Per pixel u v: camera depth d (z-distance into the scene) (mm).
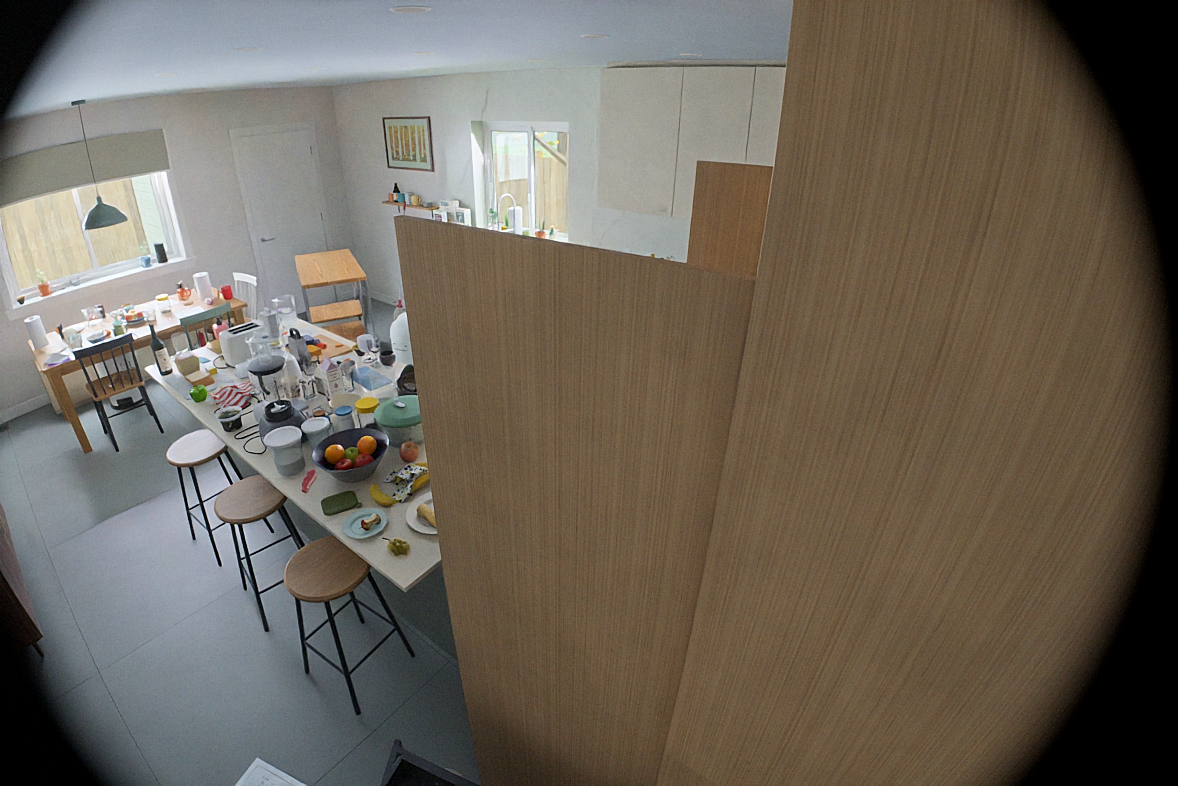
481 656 1258
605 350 685
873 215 429
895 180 409
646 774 1029
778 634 656
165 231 4970
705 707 798
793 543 595
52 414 4172
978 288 399
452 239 776
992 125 352
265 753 1923
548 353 747
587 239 4429
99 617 2417
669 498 714
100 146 4098
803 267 481
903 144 395
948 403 444
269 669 2263
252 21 1424
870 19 374
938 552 493
